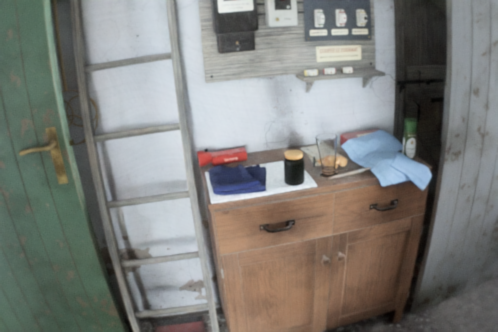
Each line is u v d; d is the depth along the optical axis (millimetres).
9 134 1156
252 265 1356
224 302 1416
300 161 1275
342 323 1567
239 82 1517
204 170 1491
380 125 1702
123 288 1494
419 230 1450
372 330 1672
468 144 1386
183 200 1660
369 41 1525
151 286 1796
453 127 1336
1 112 1124
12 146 1174
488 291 1742
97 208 1598
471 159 1419
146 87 1454
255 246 1320
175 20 1299
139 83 1443
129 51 1390
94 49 1359
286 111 1596
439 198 1447
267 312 1453
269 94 1556
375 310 1581
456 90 1280
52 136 1178
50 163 1215
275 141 1638
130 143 1524
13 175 1212
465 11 1172
